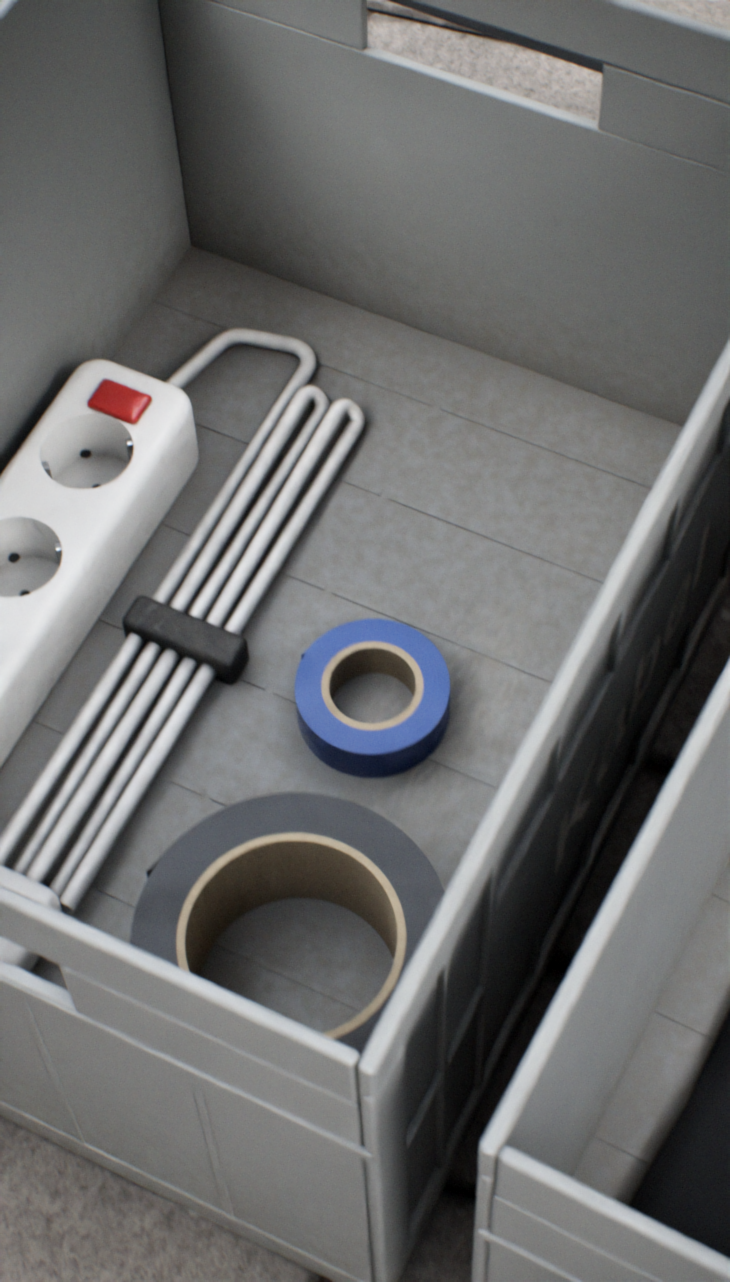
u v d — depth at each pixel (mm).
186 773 838
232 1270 740
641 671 728
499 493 905
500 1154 534
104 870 816
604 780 748
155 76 886
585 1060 634
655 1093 764
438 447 919
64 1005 624
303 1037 551
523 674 858
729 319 854
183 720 838
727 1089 757
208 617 864
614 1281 563
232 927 802
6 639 822
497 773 834
